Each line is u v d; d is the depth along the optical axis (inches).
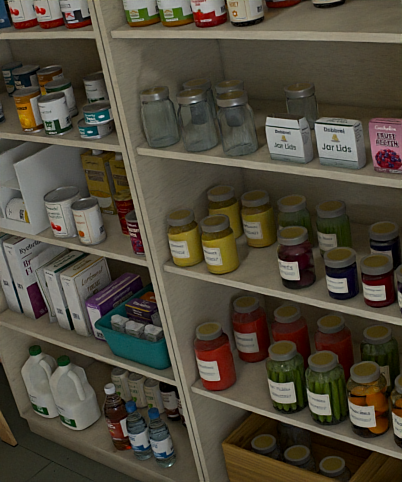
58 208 99.16
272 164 75.23
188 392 96.79
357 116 81.98
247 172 97.70
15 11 89.29
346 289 77.27
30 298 115.31
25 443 125.65
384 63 80.57
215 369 93.66
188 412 98.74
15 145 111.26
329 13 71.22
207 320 97.41
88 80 96.24
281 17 72.80
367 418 82.18
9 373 122.68
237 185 97.93
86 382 121.14
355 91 84.01
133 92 83.99
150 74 85.33
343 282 76.97
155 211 88.69
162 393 116.19
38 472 119.30
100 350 106.88
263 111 88.07
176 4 75.68
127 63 82.83
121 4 81.10
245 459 97.97
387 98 82.06
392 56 79.69
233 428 104.10
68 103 97.64
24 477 118.60
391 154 68.18
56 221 100.03
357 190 89.12
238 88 84.17
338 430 85.41
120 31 79.70
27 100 94.44
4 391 138.98
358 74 82.93
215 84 92.71
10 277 116.36
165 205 89.66
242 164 77.44
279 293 81.57
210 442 101.12
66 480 116.65
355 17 68.51
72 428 119.72
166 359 100.05
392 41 62.63
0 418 123.99
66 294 108.88
